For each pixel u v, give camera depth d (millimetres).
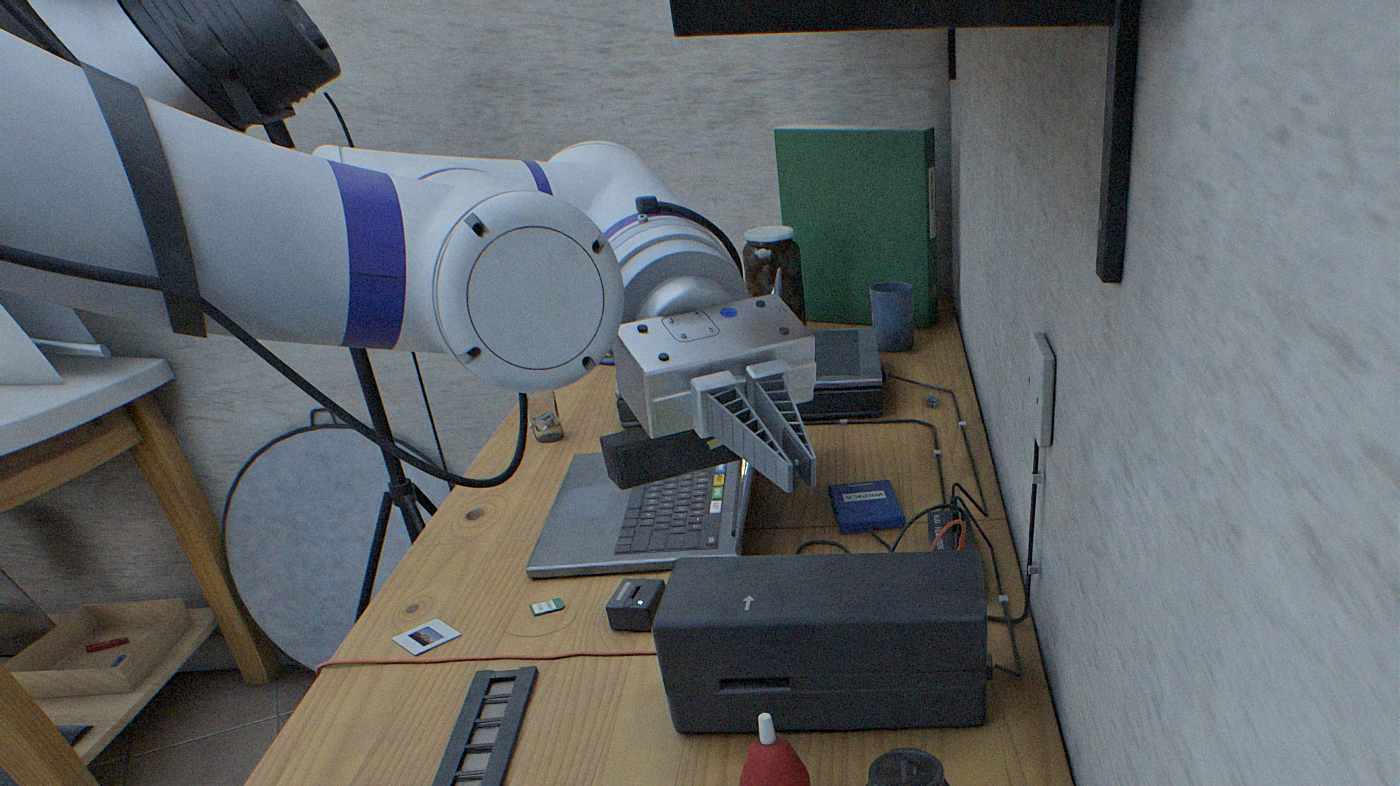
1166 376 527
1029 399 935
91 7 1429
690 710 891
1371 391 304
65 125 434
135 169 440
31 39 1405
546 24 1701
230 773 2097
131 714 1971
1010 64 1021
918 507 1273
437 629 1059
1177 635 531
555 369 549
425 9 1686
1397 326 285
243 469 2097
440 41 1709
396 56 1719
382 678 994
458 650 1031
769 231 1661
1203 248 453
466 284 502
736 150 1839
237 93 1445
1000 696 955
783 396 619
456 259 494
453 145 1798
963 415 1513
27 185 430
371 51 1716
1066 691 890
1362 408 311
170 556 2237
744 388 630
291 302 486
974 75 1374
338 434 2086
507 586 1132
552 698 962
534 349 537
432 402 2079
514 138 1798
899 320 1712
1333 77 311
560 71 1741
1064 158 767
